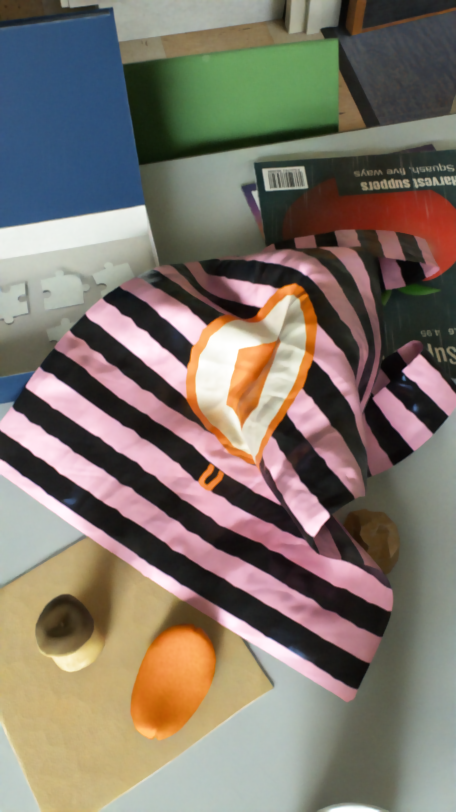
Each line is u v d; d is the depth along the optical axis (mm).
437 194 724
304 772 476
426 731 488
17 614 524
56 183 645
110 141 634
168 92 754
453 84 1963
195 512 557
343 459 458
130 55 2024
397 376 582
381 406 598
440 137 776
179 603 528
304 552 539
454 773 476
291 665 506
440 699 498
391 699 498
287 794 470
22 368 630
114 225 687
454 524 561
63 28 576
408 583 538
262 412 518
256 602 517
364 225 704
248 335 585
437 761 480
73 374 572
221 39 2060
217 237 706
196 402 602
